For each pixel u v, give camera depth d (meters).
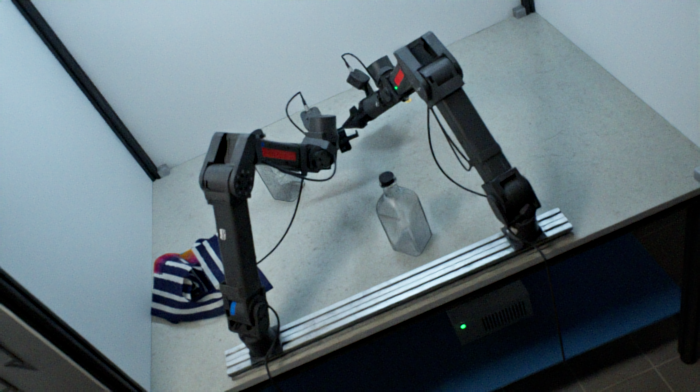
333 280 1.350
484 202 1.363
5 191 1.099
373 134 1.667
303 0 1.654
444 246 1.313
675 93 1.271
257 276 1.167
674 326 1.804
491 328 1.710
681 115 1.285
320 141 1.319
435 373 1.697
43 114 1.366
